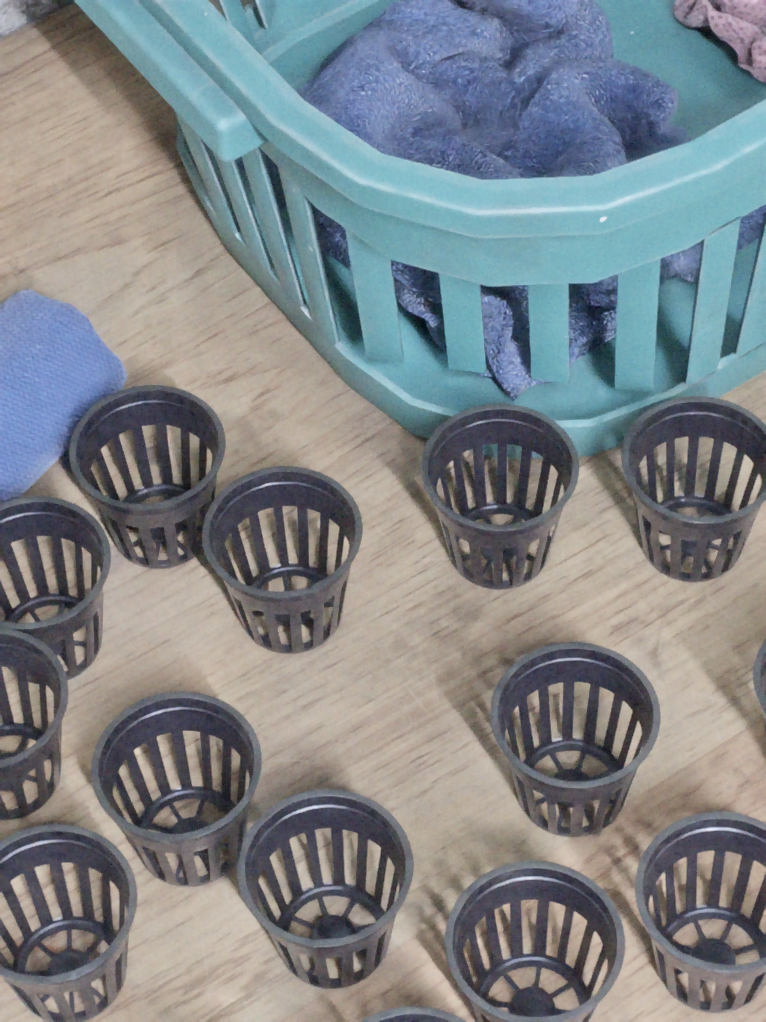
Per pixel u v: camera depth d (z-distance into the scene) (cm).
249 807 85.5
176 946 85.8
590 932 82.2
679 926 85.5
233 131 83.0
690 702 90.8
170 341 101.4
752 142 79.3
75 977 79.7
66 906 85.8
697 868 84.1
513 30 108.3
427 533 95.5
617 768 89.1
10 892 83.9
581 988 84.3
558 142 101.9
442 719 90.7
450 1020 78.3
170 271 103.6
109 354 95.9
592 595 93.6
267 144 87.3
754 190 84.7
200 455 94.8
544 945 84.4
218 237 104.6
